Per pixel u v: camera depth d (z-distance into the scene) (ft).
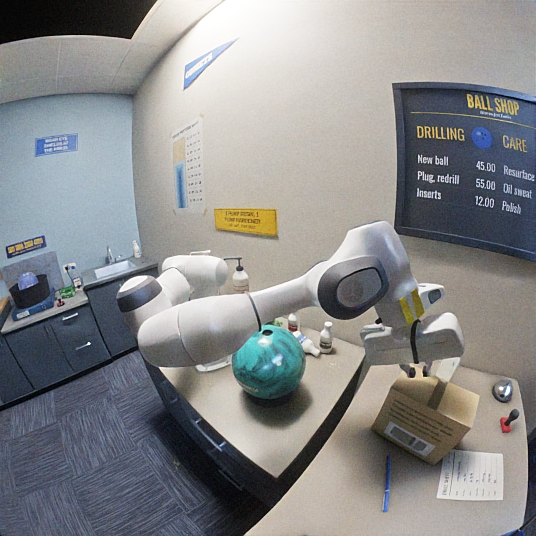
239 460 1.793
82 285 5.682
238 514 2.193
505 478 0.432
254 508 2.331
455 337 0.852
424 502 0.641
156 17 2.308
